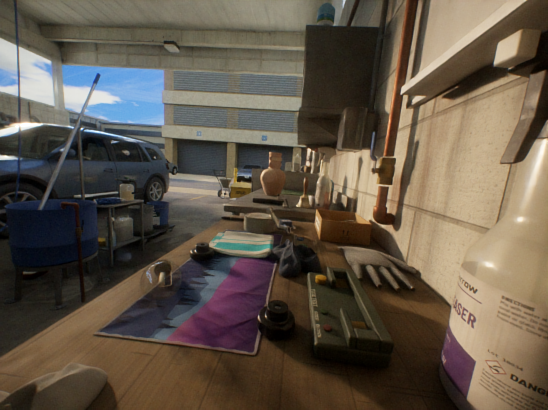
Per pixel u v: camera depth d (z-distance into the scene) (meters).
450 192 0.390
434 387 0.213
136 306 0.295
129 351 0.226
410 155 0.542
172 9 5.859
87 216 1.641
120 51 7.462
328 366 0.227
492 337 0.170
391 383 0.214
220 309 0.303
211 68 7.298
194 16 6.067
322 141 1.744
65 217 1.508
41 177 2.878
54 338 0.235
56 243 1.494
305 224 0.845
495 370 0.168
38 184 2.929
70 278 1.902
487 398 0.172
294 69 7.080
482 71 0.344
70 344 0.229
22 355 0.212
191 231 3.495
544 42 0.141
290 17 5.804
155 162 5.231
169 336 0.248
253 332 0.265
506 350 0.162
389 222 0.589
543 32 0.142
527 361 0.154
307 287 0.381
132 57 7.467
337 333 0.245
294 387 0.202
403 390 0.208
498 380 0.166
